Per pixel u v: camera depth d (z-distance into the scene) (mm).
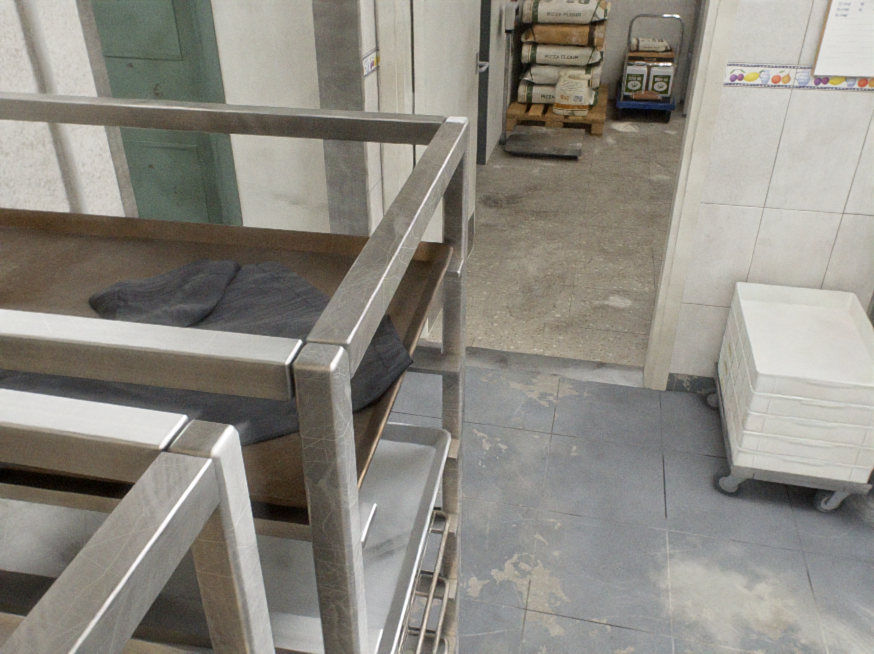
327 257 810
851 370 2430
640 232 4521
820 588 2283
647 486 2656
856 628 2165
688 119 2619
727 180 2672
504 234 4499
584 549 2410
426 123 750
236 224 3191
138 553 275
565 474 2709
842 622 2181
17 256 812
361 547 468
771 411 2356
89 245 836
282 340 399
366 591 742
